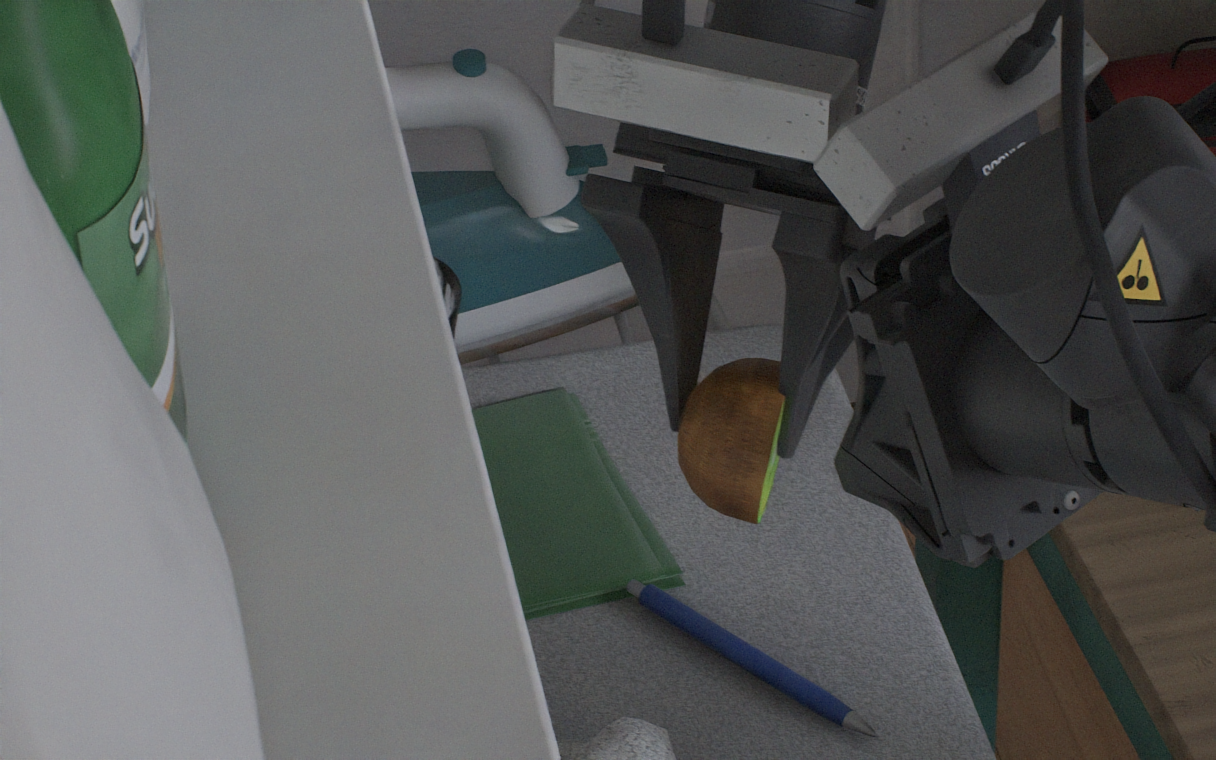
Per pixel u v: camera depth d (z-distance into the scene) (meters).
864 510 1.441
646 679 1.357
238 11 0.742
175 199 0.680
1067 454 0.908
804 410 1.093
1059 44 0.922
